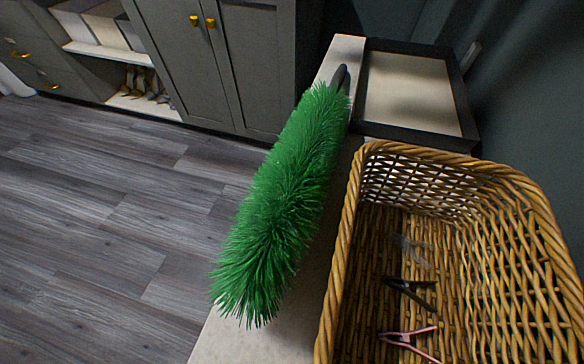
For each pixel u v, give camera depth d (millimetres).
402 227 271
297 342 211
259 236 189
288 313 225
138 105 1542
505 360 173
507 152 291
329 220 283
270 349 208
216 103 1226
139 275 1015
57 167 1367
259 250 179
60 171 1350
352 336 209
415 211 291
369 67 486
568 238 195
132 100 1574
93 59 1428
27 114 1647
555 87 246
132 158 1411
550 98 248
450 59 479
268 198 211
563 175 213
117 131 1549
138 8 923
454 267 246
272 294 157
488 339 192
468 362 197
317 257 256
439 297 226
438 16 755
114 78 1580
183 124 1566
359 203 291
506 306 187
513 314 179
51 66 1379
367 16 1122
